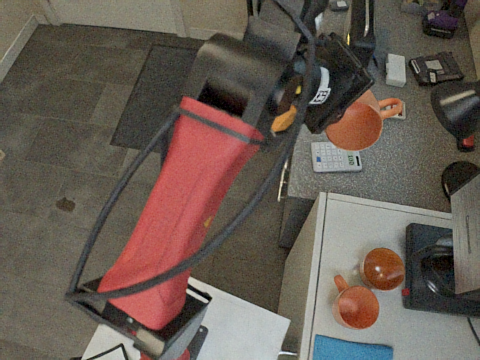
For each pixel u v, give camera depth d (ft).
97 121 6.556
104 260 5.441
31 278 5.299
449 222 2.653
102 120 6.565
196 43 7.422
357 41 3.496
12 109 6.694
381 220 2.660
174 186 0.881
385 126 3.651
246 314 2.299
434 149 3.538
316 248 2.574
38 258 5.433
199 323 1.220
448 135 3.614
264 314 2.299
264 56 0.862
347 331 2.322
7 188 5.956
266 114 0.897
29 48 7.421
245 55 0.859
